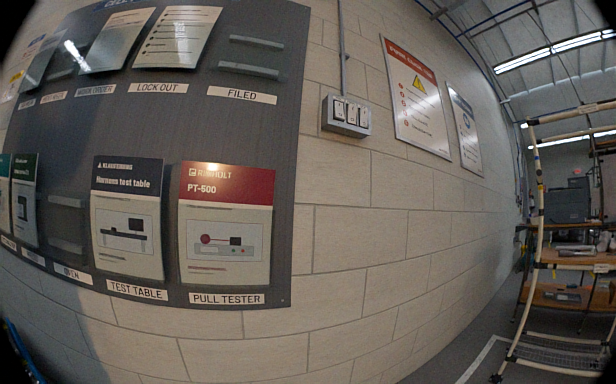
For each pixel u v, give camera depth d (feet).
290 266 1.605
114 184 0.902
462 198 3.098
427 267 2.475
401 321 2.216
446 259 2.738
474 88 4.671
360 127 1.856
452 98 3.375
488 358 1.934
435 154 2.684
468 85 4.335
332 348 1.748
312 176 1.794
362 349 1.916
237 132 1.494
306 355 1.617
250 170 1.348
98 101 0.882
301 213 1.724
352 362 1.845
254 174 1.360
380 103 2.268
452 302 2.901
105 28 0.661
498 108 6.796
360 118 1.848
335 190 1.884
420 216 2.430
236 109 1.496
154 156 1.188
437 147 2.748
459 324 3.173
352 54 2.168
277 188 1.610
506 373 1.243
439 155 2.719
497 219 4.450
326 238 1.809
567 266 0.935
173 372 1.007
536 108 11.901
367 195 2.046
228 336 1.336
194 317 1.237
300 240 1.702
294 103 1.726
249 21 1.558
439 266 2.632
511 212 5.924
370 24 2.465
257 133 1.566
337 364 1.757
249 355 1.382
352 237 1.931
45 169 0.542
